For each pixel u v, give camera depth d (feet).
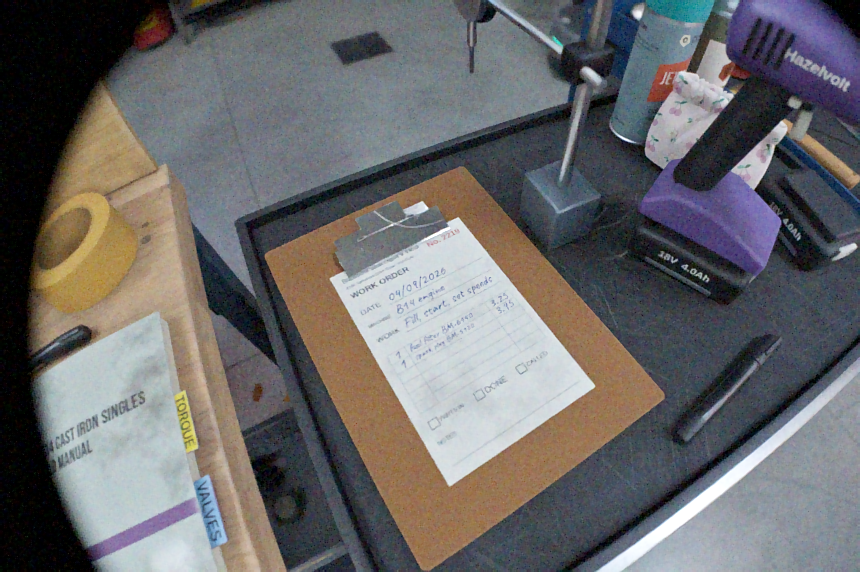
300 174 5.472
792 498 3.685
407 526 0.911
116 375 0.952
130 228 1.213
